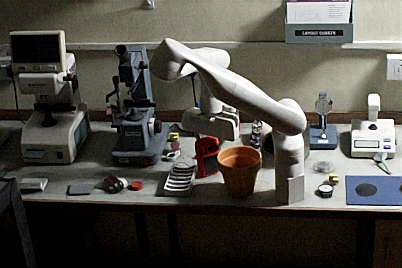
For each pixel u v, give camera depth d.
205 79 2.189
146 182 2.599
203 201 2.473
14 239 3.412
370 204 2.377
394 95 2.768
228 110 2.491
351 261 3.164
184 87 2.895
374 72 2.738
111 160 2.746
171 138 2.834
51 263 3.151
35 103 2.788
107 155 2.779
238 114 2.822
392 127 2.670
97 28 2.834
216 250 3.251
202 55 2.307
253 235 3.180
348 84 2.778
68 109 2.776
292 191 2.399
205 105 2.477
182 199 2.493
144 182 2.600
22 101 3.045
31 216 2.898
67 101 2.793
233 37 2.763
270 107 2.240
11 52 2.639
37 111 2.838
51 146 2.713
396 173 2.525
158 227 3.241
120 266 3.245
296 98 2.840
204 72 2.164
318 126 2.791
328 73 2.770
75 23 2.839
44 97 2.801
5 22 2.884
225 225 3.179
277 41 2.735
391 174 2.522
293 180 2.381
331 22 2.616
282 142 2.351
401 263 2.463
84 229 2.815
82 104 2.877
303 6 2.615
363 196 2.418
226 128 2.490
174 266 3.196
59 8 2.819
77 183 2.627
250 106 2.226
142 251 2.626
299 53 2.751
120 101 2.712
